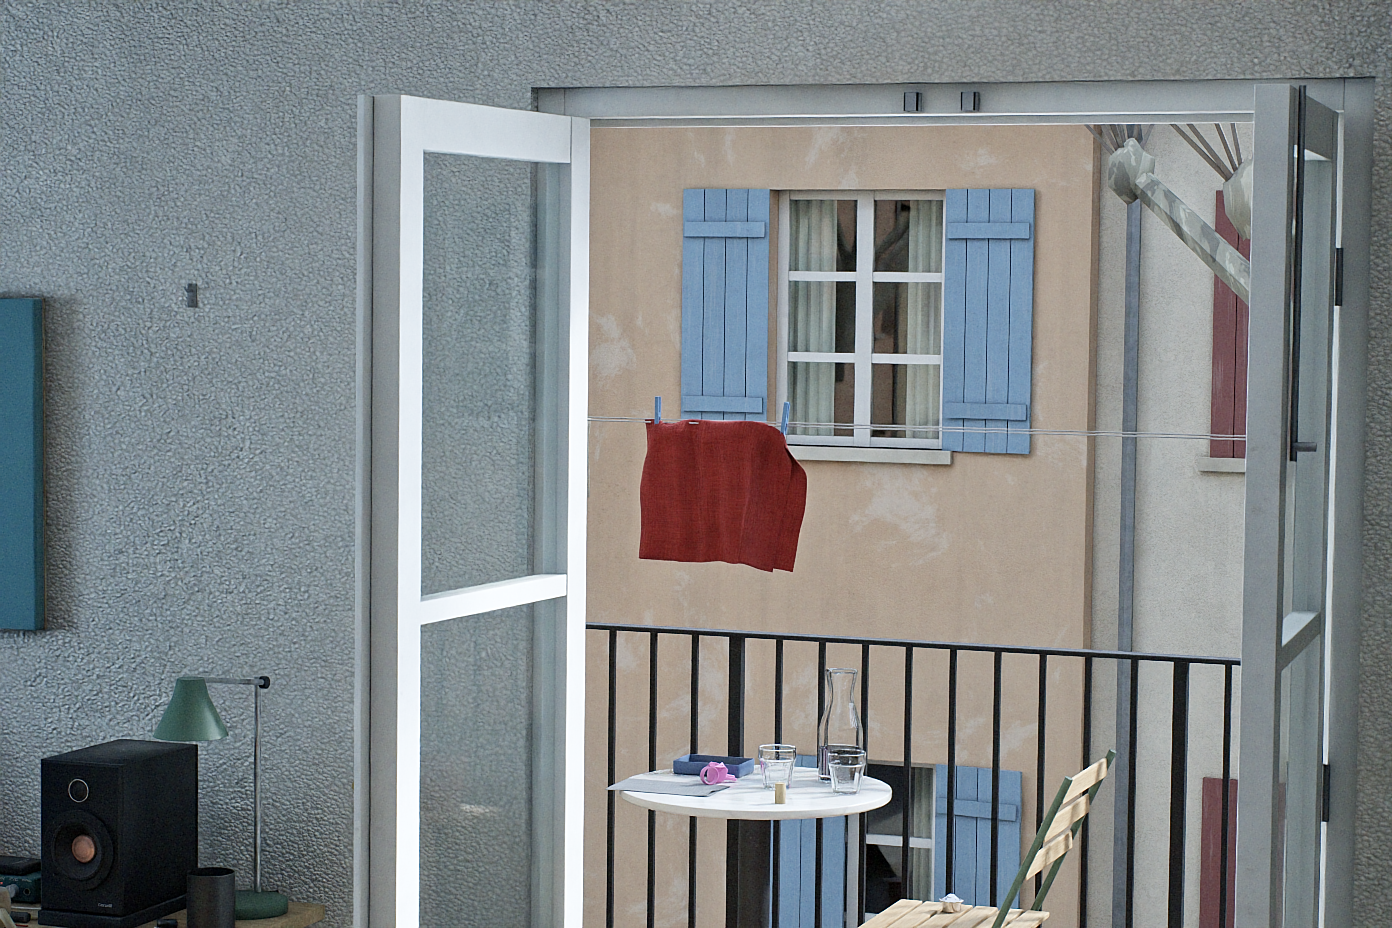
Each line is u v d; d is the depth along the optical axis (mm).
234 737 5302
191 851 5153
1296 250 4030
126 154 5315
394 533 4469
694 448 6696
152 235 5305
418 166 4481
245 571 5276
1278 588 4018
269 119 5210
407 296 4465
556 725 5022
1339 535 4624
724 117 4984
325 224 5183
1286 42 4584
